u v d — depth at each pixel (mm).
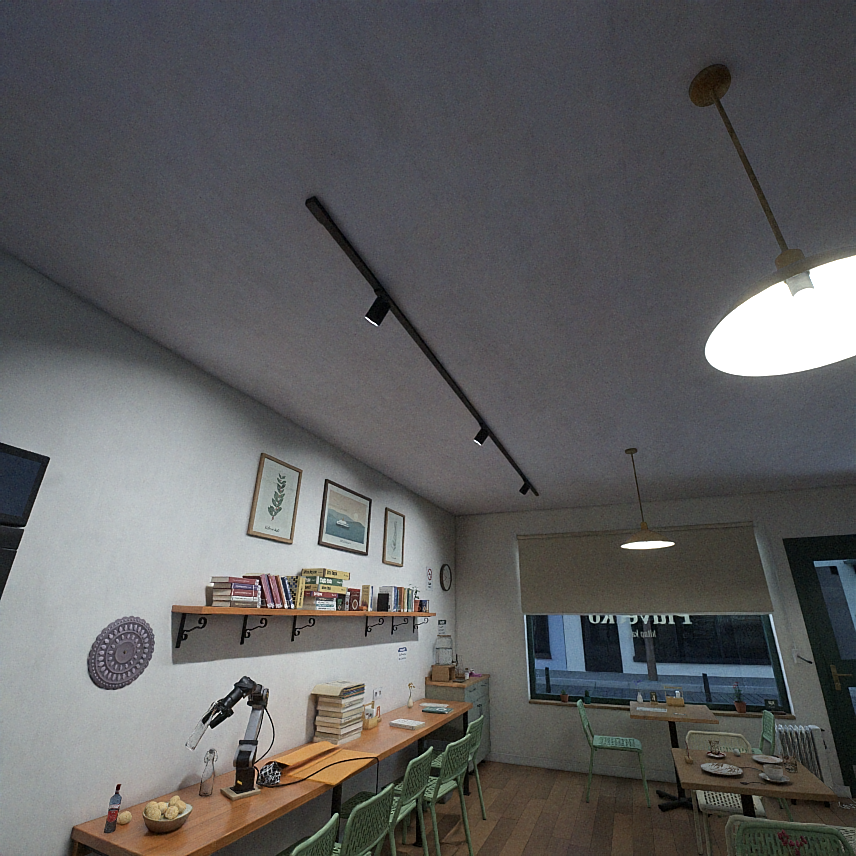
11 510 1085
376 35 1016
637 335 2127
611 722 4526
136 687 1895
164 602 2084
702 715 3654
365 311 1998
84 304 1929
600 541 5223
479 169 1341
